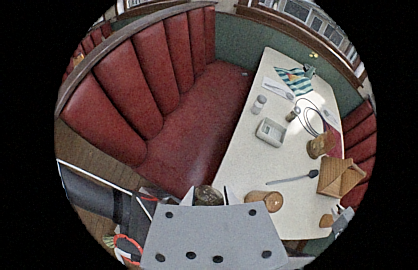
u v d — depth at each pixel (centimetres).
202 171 68.6
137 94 47.0
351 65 52.9
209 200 12.5
